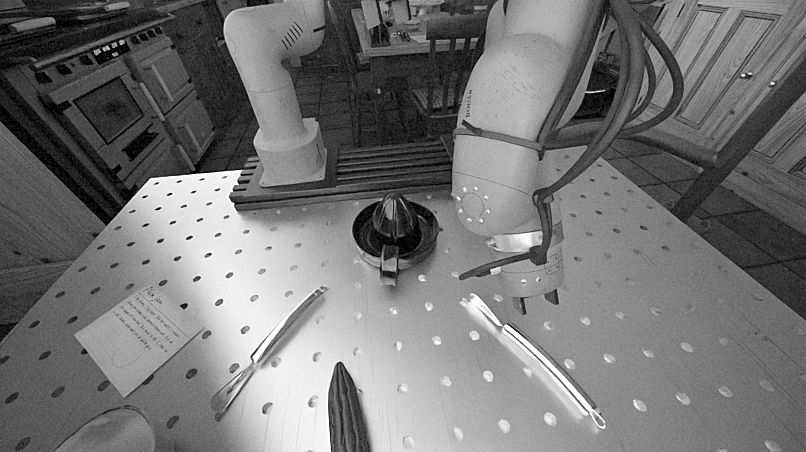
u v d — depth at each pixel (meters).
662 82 1.960
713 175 1.254
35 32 1.087
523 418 0.312
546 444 0.295
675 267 0.451
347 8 3.211
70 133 1.103
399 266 0.450
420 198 0.600
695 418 0.307
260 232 0.540
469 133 0.234
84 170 1.158
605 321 0.389
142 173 1.381
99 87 1.206
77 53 1.062
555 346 0.367
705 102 1.735
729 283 0.427
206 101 2.206
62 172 1.097
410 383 0.341
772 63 1.431
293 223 0.555
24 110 0.988
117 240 0.536
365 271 0.465
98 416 0.278
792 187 1.421
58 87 1.056
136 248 0.519
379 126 1.707
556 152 0.718
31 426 0.321
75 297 0.446
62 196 0.849
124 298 0.442
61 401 0.339
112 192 1.251
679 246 0.482
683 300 0.409
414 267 0.467
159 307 0.427
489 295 0.425
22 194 0.826
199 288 0.451
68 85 1.079
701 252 0.471
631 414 0.311
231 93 2.680
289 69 3.845
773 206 1.496
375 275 0.458
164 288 0.453
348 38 1.970
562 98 0.203
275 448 0.299
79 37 1.171
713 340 0.366
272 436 0.307
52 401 0.339
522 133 0.215
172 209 0.599
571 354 0.359
